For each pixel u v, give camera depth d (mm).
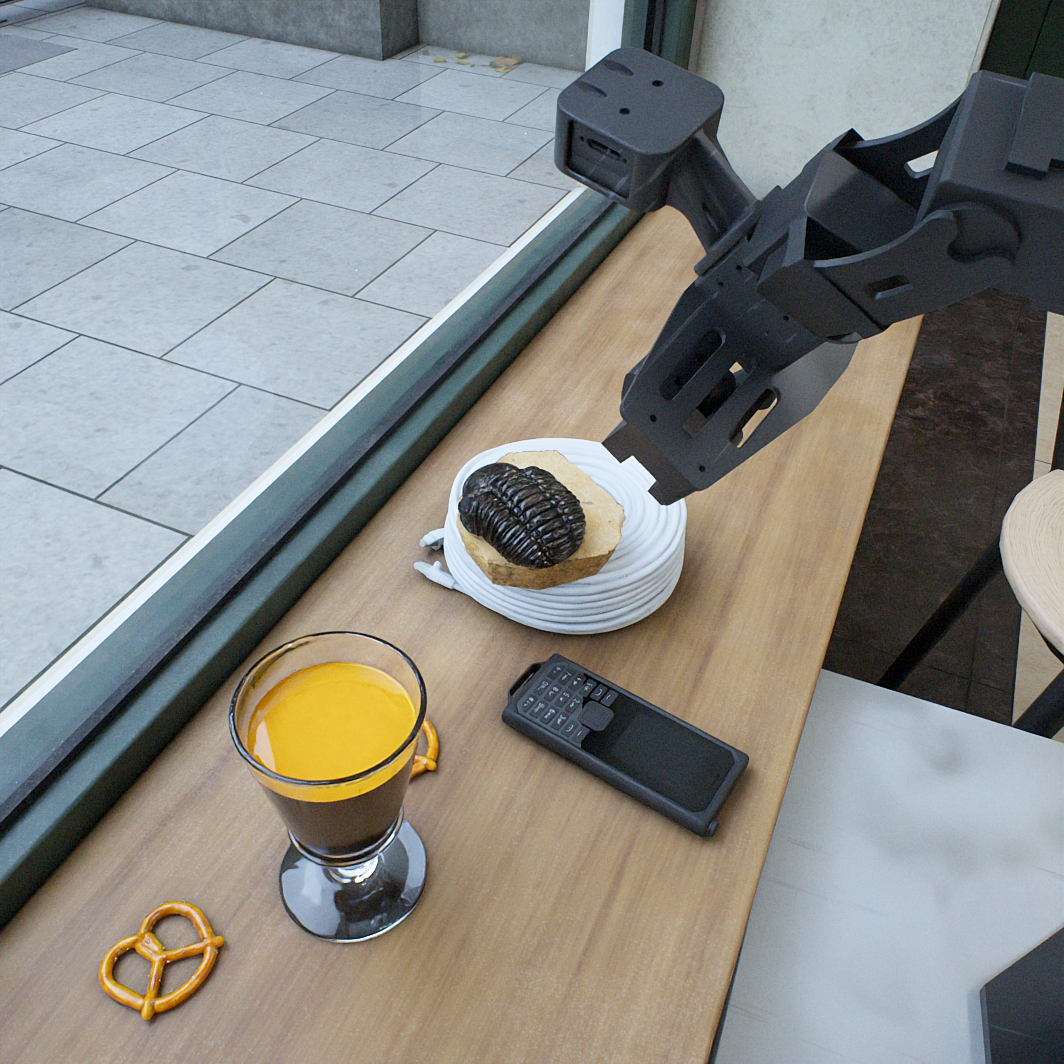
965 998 559
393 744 438
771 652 658
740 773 569
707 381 353
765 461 821
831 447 840
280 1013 469
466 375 856
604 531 620
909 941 583
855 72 1115
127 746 552
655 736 585
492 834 546
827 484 801
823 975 566
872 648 1448
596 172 343
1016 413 1941
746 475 805
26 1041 455
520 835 547
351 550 717
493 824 551
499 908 514
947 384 2013
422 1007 474
